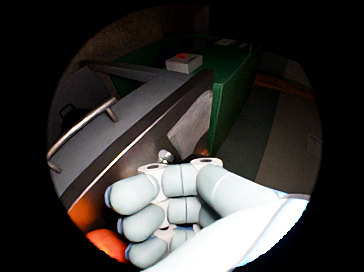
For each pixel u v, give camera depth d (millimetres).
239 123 968
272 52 1291
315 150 744
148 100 254
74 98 581
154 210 89
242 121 978
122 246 141
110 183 156
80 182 133
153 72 346
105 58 762
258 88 1259
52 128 530
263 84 1251
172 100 215
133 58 761
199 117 294
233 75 369
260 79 1319
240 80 488
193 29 1340
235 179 58
